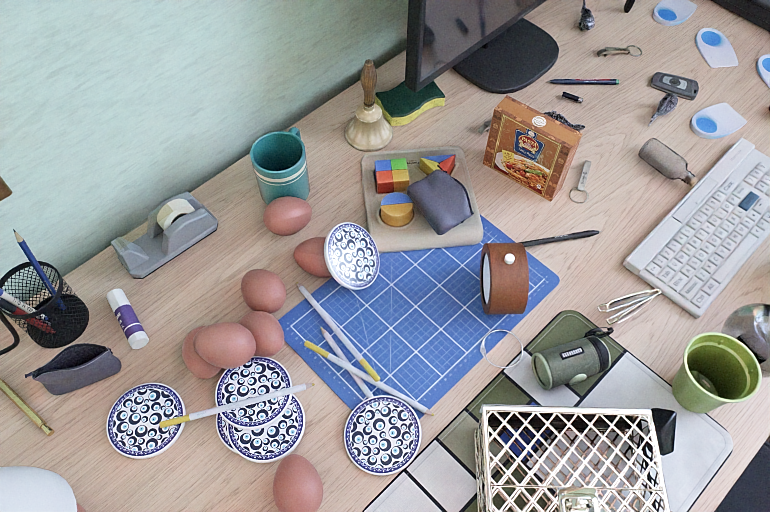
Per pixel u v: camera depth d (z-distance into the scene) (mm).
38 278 986
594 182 1071
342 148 1104
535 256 995
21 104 787
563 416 815
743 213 1019
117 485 812
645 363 905
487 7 1023
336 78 1199
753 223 1010
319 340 915
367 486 814
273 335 859
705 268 966
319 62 1136
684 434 852
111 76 853
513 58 1199
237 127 1091
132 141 948
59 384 846
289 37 1044
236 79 1018
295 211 969
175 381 884
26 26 732
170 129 986
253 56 1013
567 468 750
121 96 884
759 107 1165
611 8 1304
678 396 863
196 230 978
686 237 995
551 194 1036
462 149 1106
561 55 1230
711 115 1149
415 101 1129
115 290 930
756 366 814
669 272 962
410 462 814
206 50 939
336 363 881
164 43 879
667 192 1062
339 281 916
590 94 1177
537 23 1278
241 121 1088
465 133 1125
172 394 865
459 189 963
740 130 1135
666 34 1265
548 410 786
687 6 1306
